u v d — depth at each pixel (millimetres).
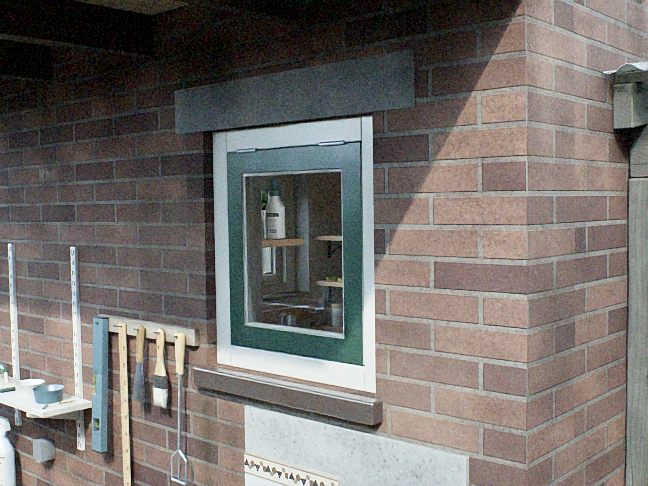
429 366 1568
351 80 1666
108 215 2313
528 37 1404
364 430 1689
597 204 1644
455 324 1523
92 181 2363
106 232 2324
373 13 1623
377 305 1650
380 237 1637
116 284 2300
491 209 1459
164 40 2097
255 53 1864
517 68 1410
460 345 1518
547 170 1467
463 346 1513
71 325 2483
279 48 1810
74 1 1953
